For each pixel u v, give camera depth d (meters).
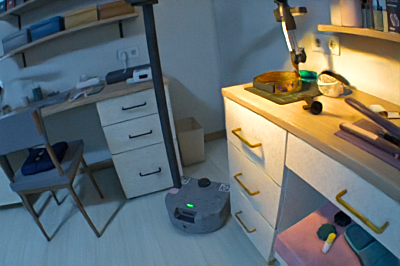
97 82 1.500
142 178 1.380
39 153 1.027
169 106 1.279
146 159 1.344
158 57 0.981
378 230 0.251
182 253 1.007
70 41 1.377
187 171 1.687
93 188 1.565
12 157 1.243
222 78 1.899
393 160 0.293
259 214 0.781
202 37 1.738
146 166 1.360
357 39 0.629
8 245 0.910
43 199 1.426
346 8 0.516
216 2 1.598
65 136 1.610
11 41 1.025
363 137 0.372
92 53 1.479
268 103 0.644
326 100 0.623
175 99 1.851
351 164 0.343
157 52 0.969
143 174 1.372
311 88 0.740
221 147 1.960
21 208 1.296
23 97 1.262
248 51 1.402
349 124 0.423
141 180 1.382
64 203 1.394
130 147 1.280
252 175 0.773
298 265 0.457
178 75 1.787
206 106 1.974
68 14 1.143
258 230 0.816
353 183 0.346
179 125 1.863
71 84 1.496
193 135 1.652
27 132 0.757
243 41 1.422
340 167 0.377
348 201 0.362
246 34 1.362
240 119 0.765
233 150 0.886
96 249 1.024
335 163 0.390
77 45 1.411
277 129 0.571
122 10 1.278
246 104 0.691
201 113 1.981
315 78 0.813
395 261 0.285
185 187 1.266
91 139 1.705
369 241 0.410
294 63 0.760
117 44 1.527
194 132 1.644
